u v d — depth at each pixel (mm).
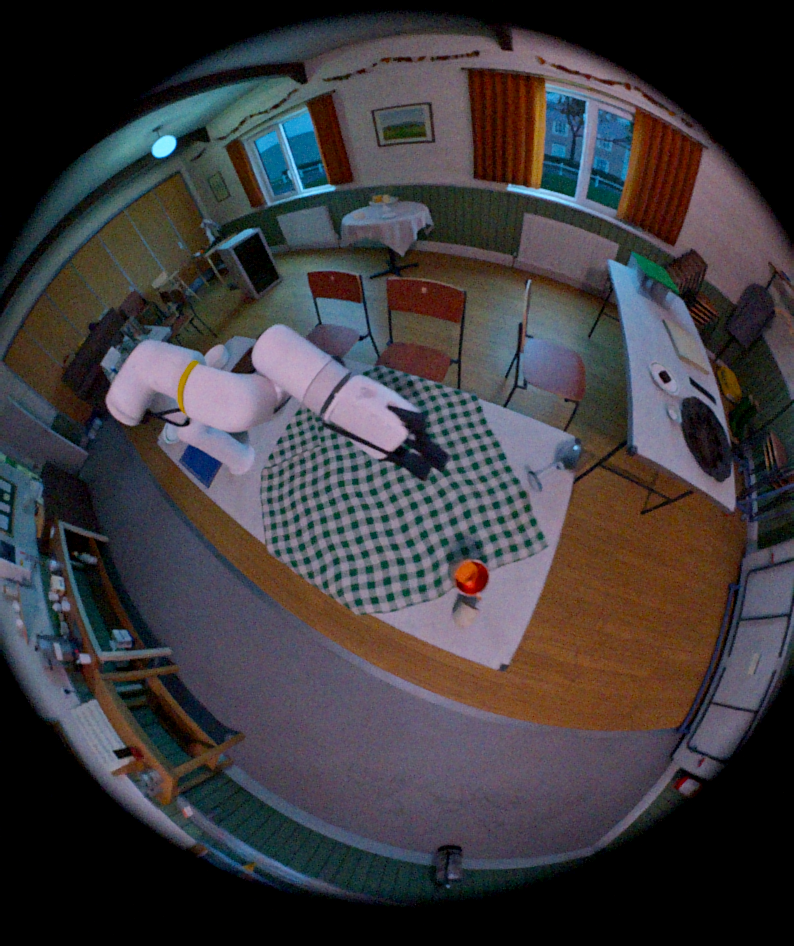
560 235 1746
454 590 645
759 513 741
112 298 2089
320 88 767
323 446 867
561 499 699
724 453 622
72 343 1681
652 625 957
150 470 1912
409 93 846
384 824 578
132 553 1573
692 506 1178
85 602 1032
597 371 1723
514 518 699
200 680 1117
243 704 1056
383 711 1036
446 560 679
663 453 692
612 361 1750
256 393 286
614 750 602
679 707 558
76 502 1567
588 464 1450
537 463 753
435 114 1053
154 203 1710
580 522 1322
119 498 1854
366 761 879
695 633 802
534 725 872
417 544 706
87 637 570
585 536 1284
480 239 2301
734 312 941
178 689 1062
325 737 966
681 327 902
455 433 827
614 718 745
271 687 1119
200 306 3198
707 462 632
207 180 2022
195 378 256
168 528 1631
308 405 332
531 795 587
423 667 1131
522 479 741
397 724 993
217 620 1314
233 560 1479
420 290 1125
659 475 1327
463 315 1140
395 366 1353
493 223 2049
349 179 1996
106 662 759
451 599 636
